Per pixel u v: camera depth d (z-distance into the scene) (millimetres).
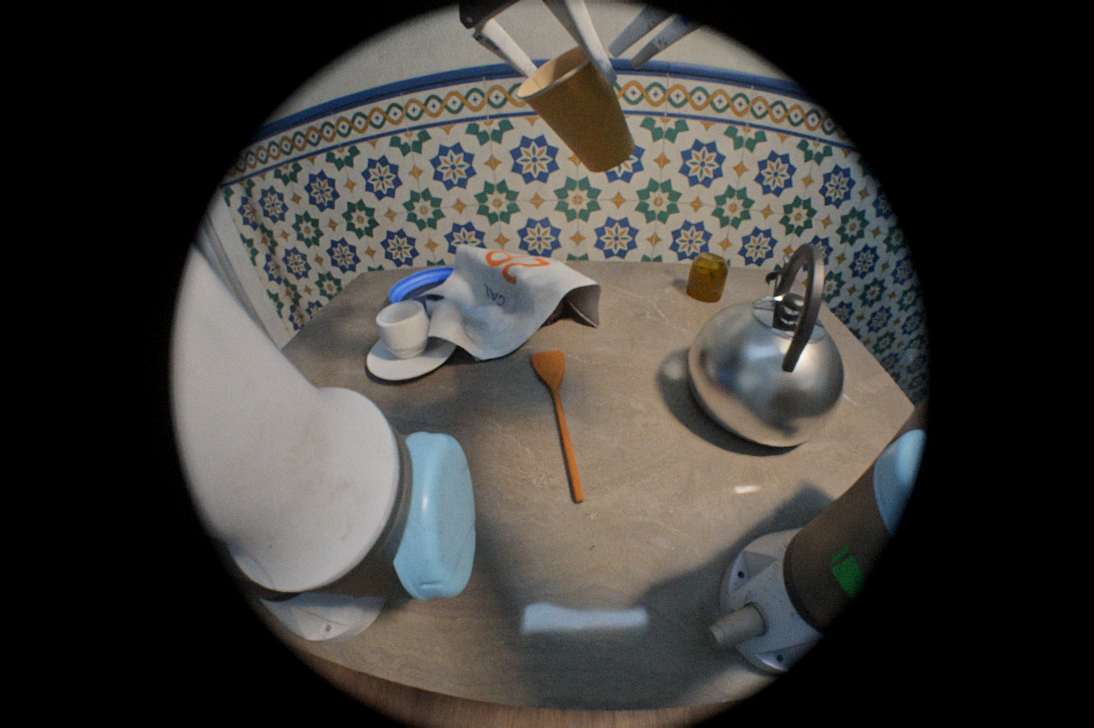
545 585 265
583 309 562
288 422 77
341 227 803
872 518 117
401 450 132
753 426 325
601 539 295
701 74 523
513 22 485
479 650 222
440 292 584
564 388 455
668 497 324
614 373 474
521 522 312
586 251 836
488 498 334
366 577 109
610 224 782
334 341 578
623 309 607
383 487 109
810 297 256
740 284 685
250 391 64
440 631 233
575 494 325
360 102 587
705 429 388
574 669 209
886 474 117
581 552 287
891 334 896
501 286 556
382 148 666
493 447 384
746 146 614
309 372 509
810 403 291
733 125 588
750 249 784
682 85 548
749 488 321
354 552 96
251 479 65
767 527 285
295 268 890
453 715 603
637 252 826
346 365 518
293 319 985
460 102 601
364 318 636
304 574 87
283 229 799
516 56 246
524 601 254
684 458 358
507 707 625
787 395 296
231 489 60
